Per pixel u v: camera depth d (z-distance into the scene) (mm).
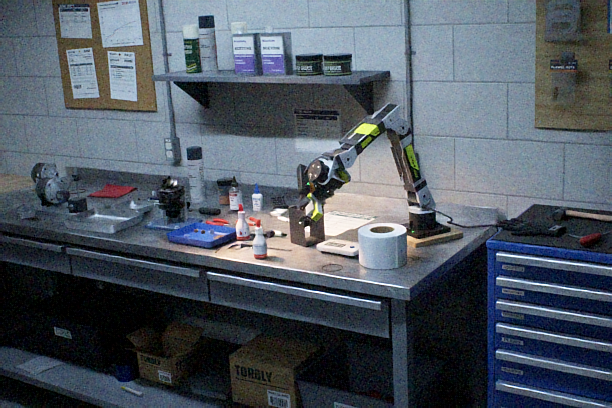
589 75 2685
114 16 3760
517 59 2814
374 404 2795
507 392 2617
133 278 3057
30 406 3740
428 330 3275
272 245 2852
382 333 2508
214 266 2777
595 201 2788
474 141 2973
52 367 3654
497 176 2958
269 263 2666
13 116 4346
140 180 3906
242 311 3795
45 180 3545
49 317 3695
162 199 3113
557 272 2429
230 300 2817
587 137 2750
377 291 2444
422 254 2667
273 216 3214
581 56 2684
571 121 2754
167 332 3616
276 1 3283
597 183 2769
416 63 3021
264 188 3513
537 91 2791
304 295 2603
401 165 2756
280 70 3108
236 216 3245
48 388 3526
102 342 3584
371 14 3071
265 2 3312
